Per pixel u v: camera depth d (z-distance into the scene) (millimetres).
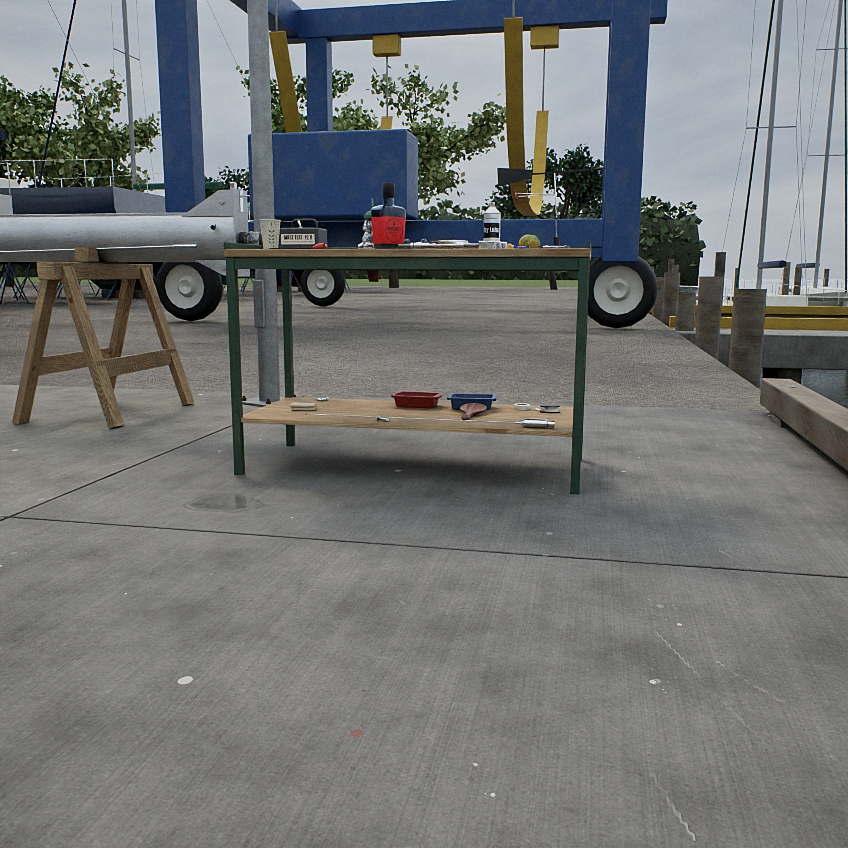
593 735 1342
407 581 2013
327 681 1516
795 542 2323
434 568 2103
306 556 2189
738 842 1089
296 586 1978
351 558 2175
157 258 4165
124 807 1155
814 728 1365
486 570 2091
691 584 2002
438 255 2770
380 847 1077
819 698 1463
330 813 1144
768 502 2734
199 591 1944
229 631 1726
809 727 1368
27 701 1440
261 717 1392
